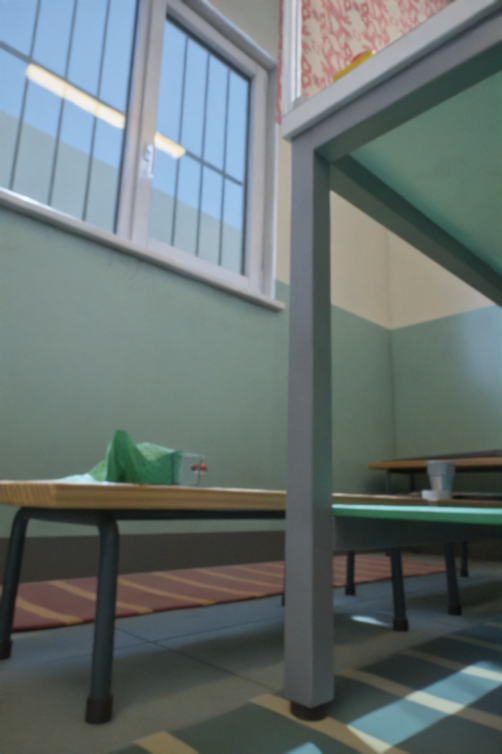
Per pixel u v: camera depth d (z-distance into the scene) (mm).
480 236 1012
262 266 2378
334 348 2546
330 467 640
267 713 572
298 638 585
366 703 618
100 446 1613
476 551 2390
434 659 795
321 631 586
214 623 1011
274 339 2249
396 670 736
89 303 1659
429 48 598
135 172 1955
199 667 746
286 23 795
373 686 673
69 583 1377
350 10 998
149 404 1759
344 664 779
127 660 768
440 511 536
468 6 563
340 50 955
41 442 1488
